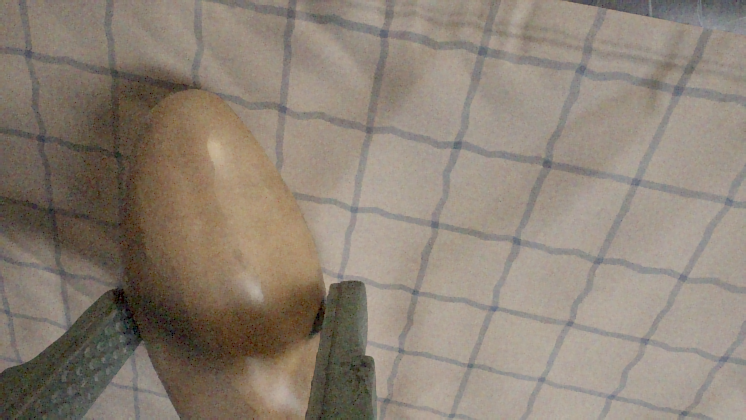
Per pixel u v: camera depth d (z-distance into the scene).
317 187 0.143
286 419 0.118
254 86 0.132
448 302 0.155
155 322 0.107
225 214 0.105
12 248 0.168
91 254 0.165
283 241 0.114
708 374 0.154
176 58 0.131
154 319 0.107
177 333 0.105
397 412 0.179
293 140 0.137
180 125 0.107
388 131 0.132
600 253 0.140
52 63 0.136
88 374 0.107
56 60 0.136
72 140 0.146
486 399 0.171
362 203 0.143
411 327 0.161
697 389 0.157
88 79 0.137
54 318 0.181
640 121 0.123
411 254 0.149
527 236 0.141
